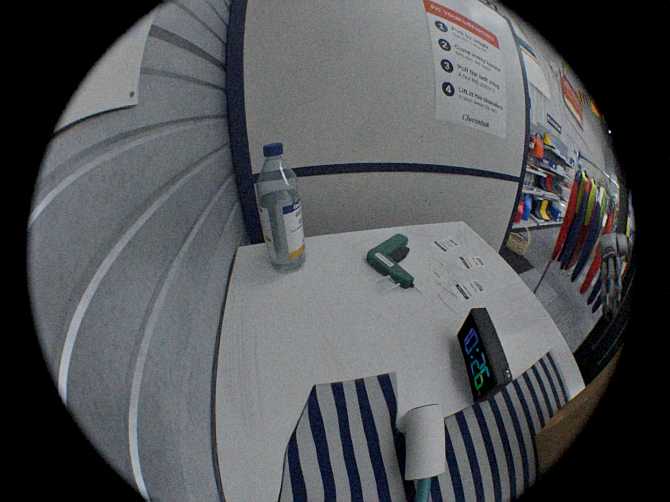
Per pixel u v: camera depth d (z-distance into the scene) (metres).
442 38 0.377
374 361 0.312
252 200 0.655
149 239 0.186
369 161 0.655
